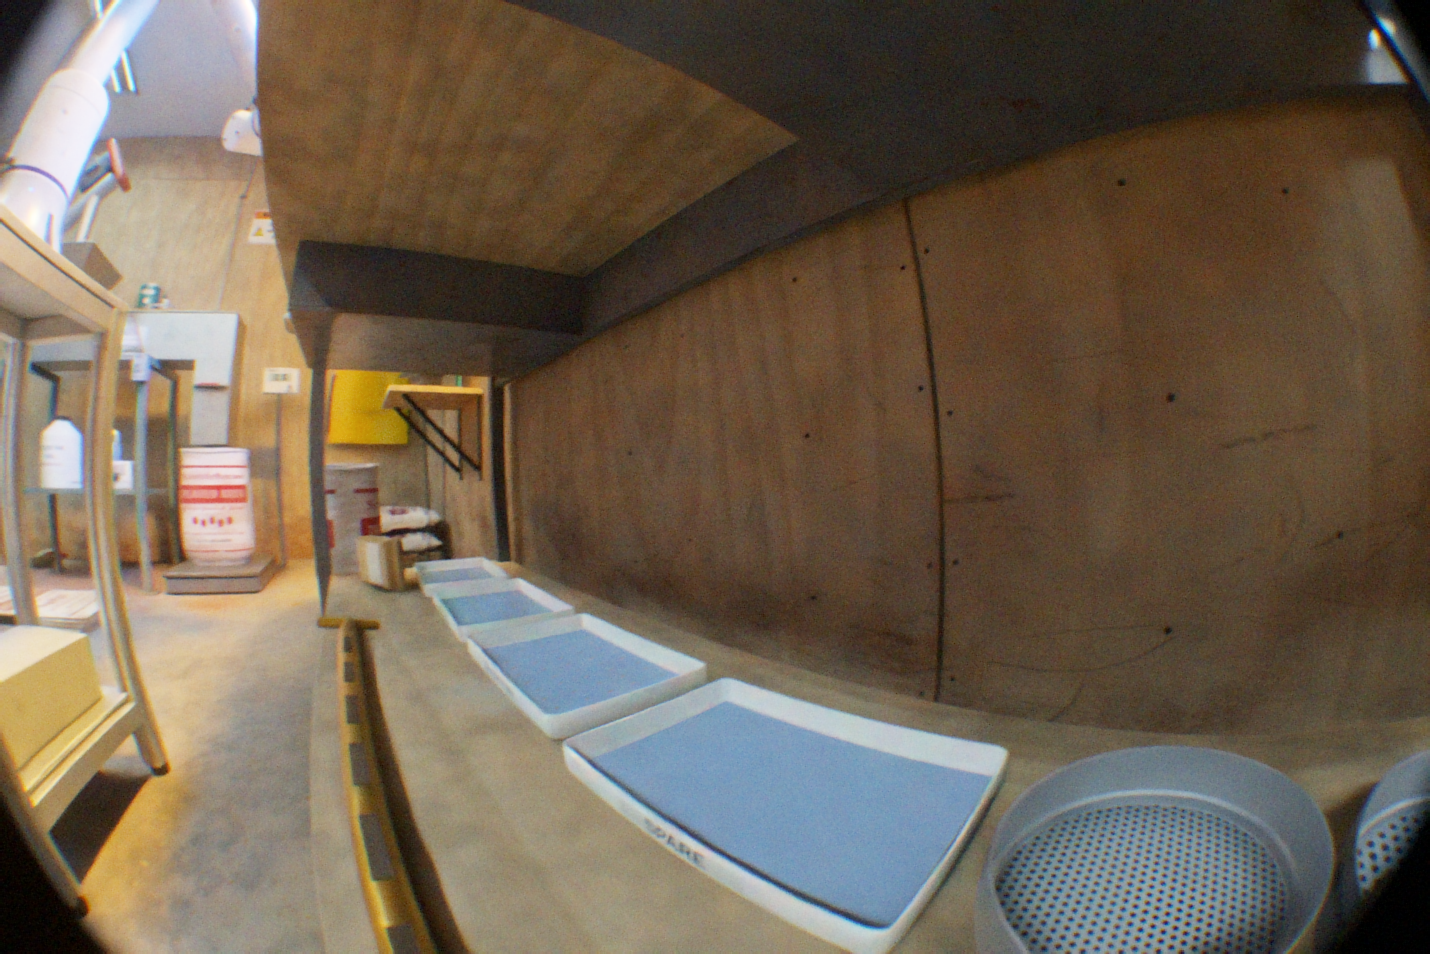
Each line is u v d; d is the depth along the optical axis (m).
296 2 0.181
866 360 0.533
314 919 0.206
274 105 0.283
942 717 0.390
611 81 0.400
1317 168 0.145
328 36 0.235
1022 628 0.392
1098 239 0.334
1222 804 0.131
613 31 0.227
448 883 0.184
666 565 0.814
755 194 0.576
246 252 1.947
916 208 0.476
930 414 0.476
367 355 0.869
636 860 0.234
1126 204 0.308
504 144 0.477
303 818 0.361
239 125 0.581
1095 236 0.336
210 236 1.748
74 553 1.005
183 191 1.543
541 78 0.379
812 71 0.272
